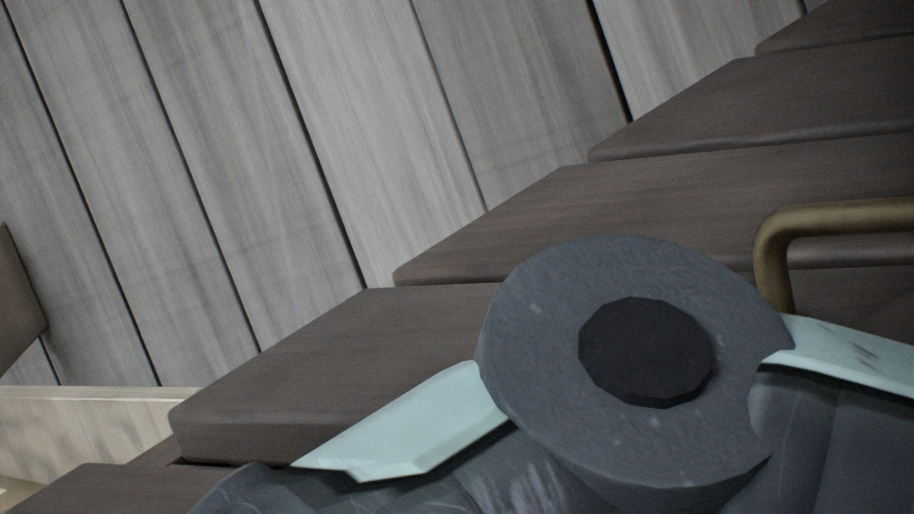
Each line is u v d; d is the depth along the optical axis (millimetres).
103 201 1748
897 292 641
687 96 933
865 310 637
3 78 1771
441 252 848
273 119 1557
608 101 1330
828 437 102
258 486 100
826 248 698
